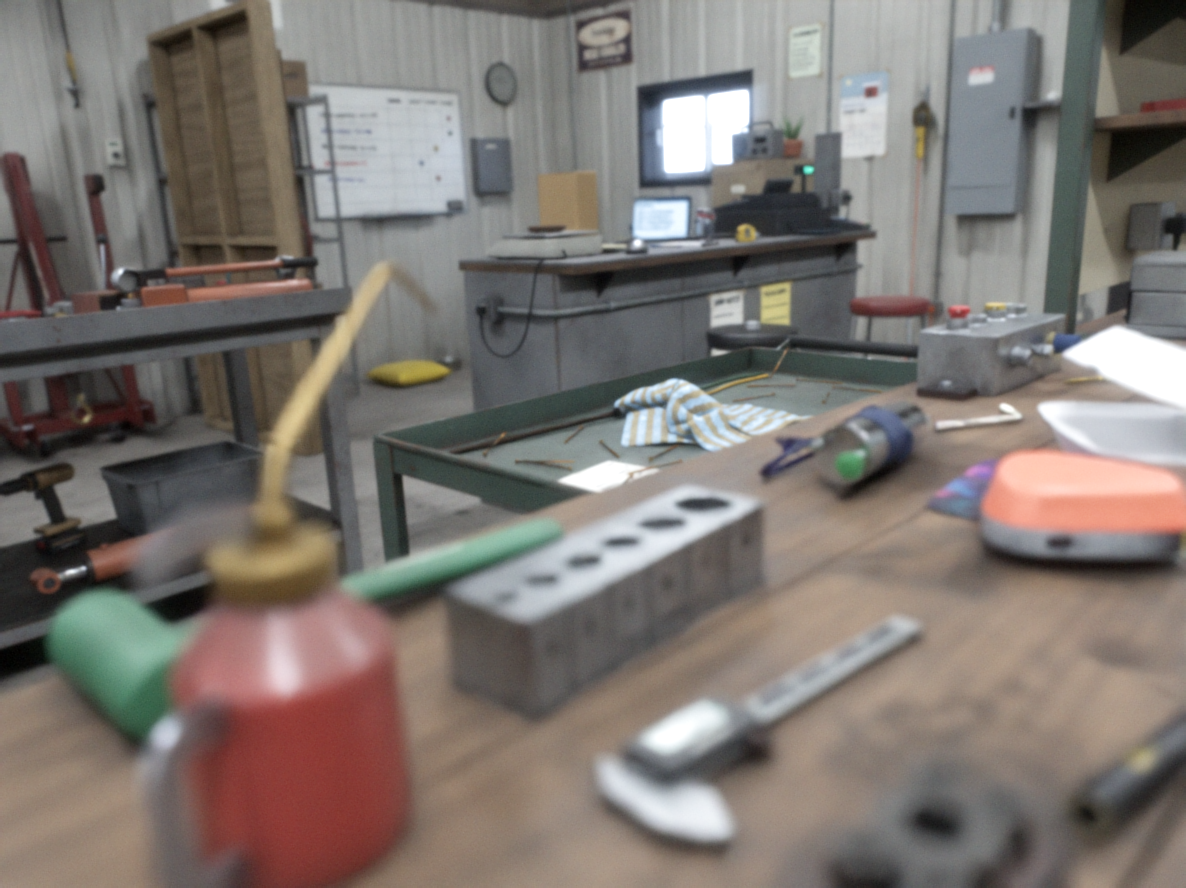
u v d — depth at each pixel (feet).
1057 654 1.724
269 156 13.856
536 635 1.540
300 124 19.473
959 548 2.239
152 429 17.399
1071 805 1.262
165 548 1.020
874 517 2.471
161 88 16.010
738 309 12.954
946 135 17.305
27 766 1.511
